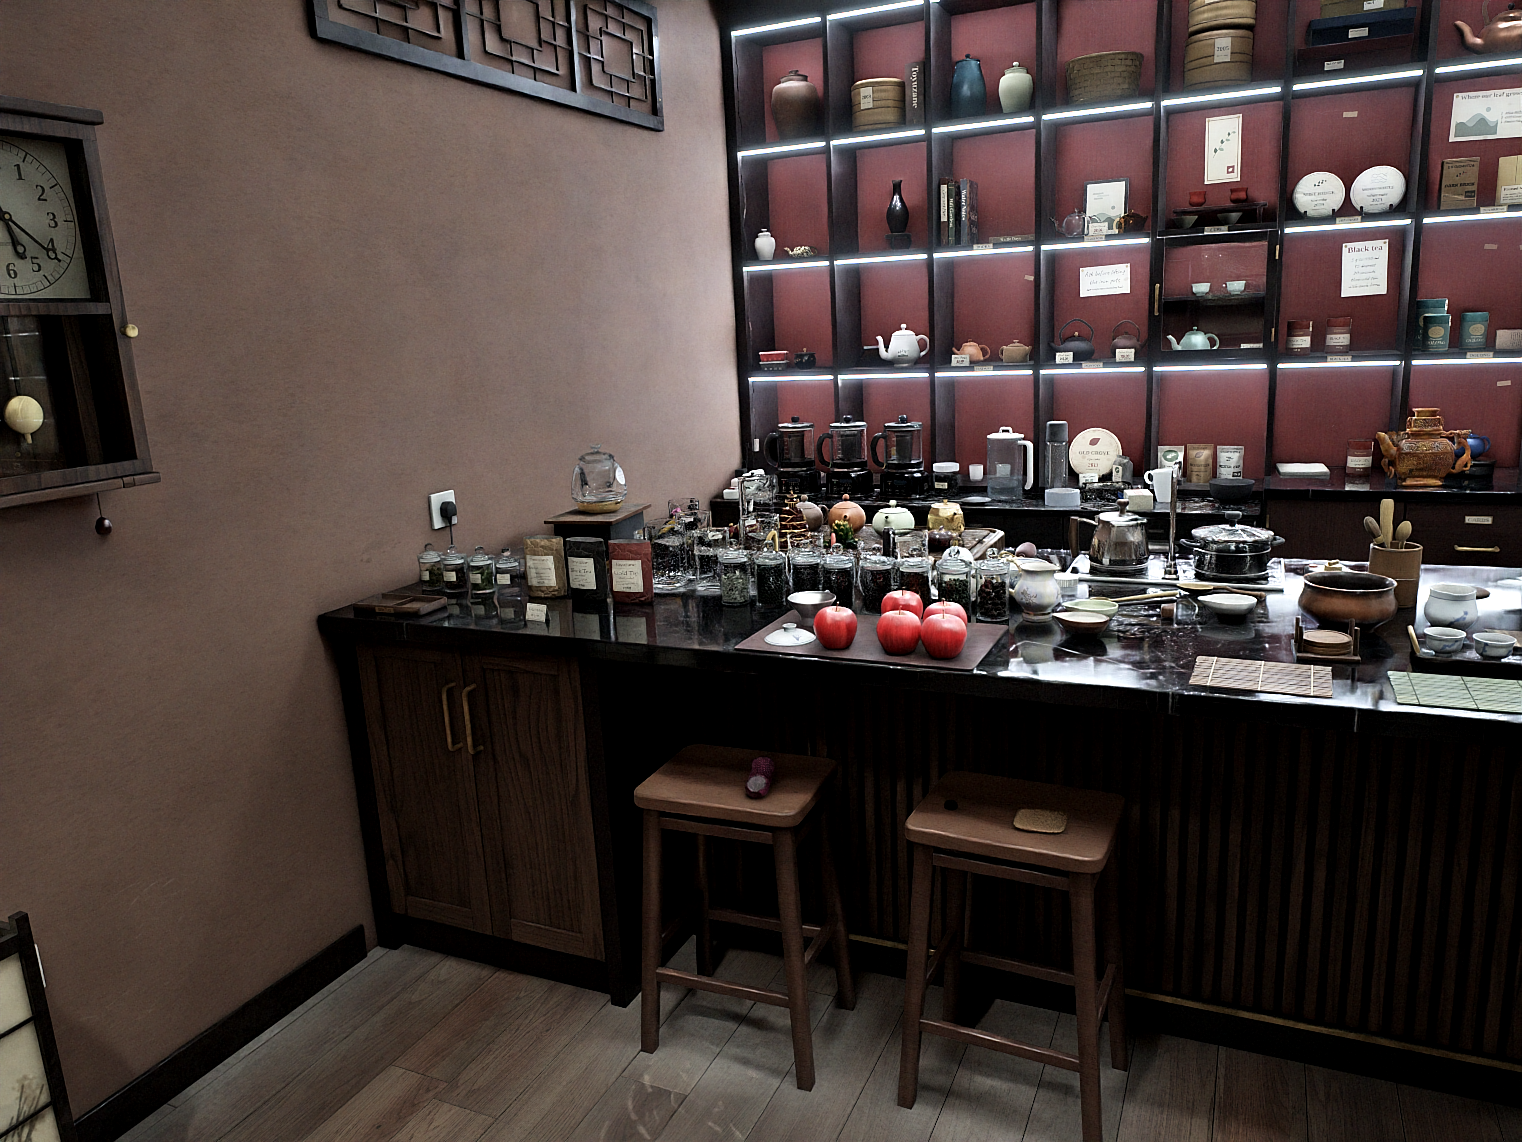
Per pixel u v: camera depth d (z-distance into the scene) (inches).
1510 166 128.88
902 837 91.45
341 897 99.07
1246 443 150.46
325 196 93.47
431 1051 87.85
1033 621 82.05
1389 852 75.83
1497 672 66.28
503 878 94.65
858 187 164.88
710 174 156.92
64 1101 62.96
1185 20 142.28
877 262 166.22
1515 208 123.64
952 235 152.15
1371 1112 76.21
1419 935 76.81
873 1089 81.04
